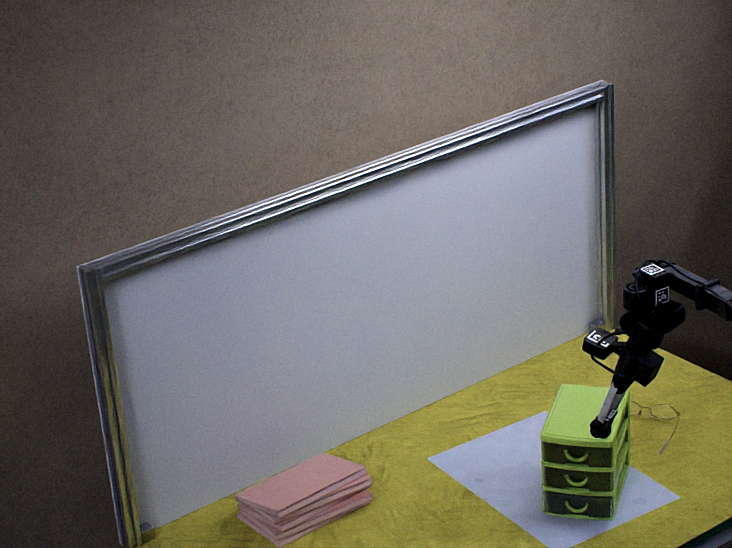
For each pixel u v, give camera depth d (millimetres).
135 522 3379
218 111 3388
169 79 3299
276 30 3410
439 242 3677
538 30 3827
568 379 3866
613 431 3329
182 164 3376
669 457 3559
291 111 3493
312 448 3640
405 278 3650
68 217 3260
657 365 3123
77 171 3241
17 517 3402
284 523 3353
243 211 3328
